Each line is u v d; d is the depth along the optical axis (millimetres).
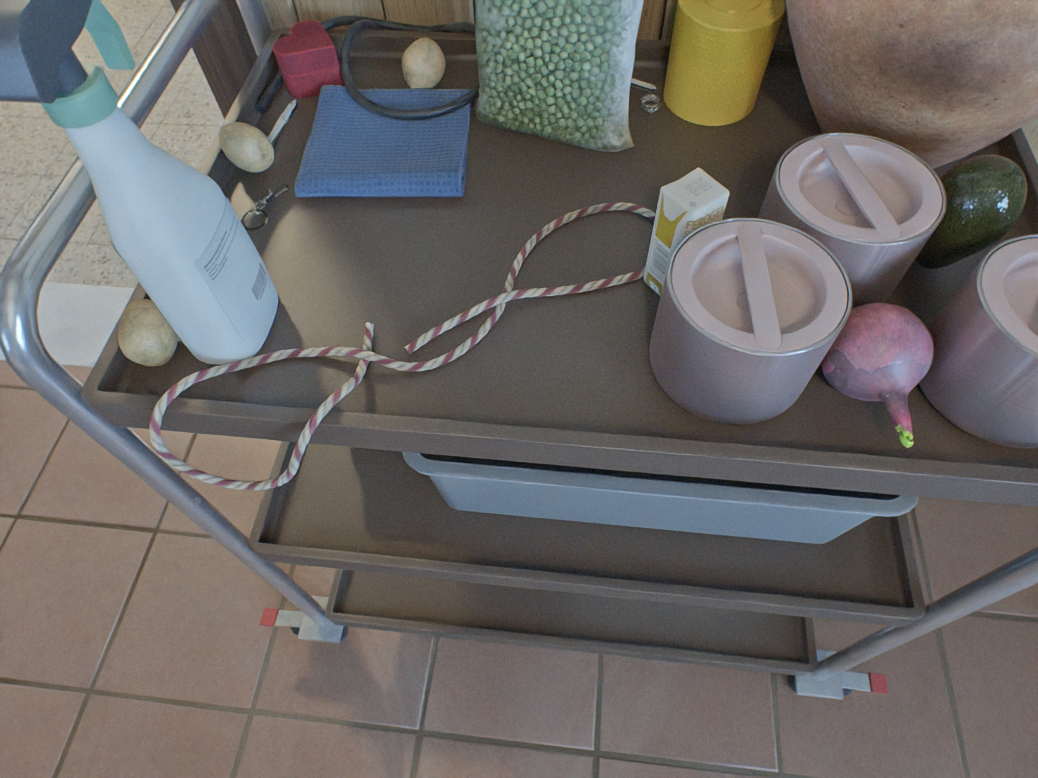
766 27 599
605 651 1044
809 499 656
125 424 522
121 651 1227
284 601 1268
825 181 523
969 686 1157
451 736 1139
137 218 413
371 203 634
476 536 812
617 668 1188
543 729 1139
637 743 1125
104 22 374
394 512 831
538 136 679
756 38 604
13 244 1785
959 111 495
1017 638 1195
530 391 519
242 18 796
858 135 519
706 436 494
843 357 468
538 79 617
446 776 1107
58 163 1955
